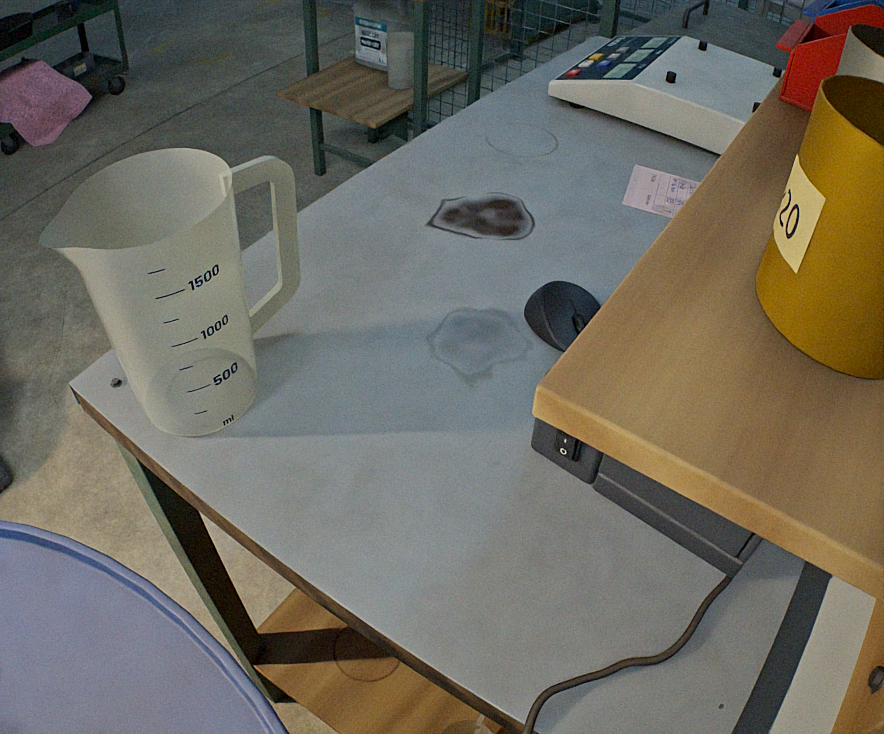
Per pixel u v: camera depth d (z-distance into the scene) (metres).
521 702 0.422
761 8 1.572
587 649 0.448
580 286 0.666
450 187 0.818
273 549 0.494
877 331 0.233
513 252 0.736
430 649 0.447
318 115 2.241
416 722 0.994
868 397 0.246
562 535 0.510
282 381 0.604
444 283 0.698
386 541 0.503
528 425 0.580
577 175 0.850
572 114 0.970
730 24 1.389
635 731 0.407
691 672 0.435
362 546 0.499
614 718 0.414
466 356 0.631
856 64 0.285
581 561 0.495
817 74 0.407
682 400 0.243
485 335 0.650
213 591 0.854
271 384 0.601
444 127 0.923
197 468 0.538
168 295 0.444
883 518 0.208
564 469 0.540
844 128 0.205
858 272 0.223
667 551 0.501
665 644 0.450
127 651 0.397
